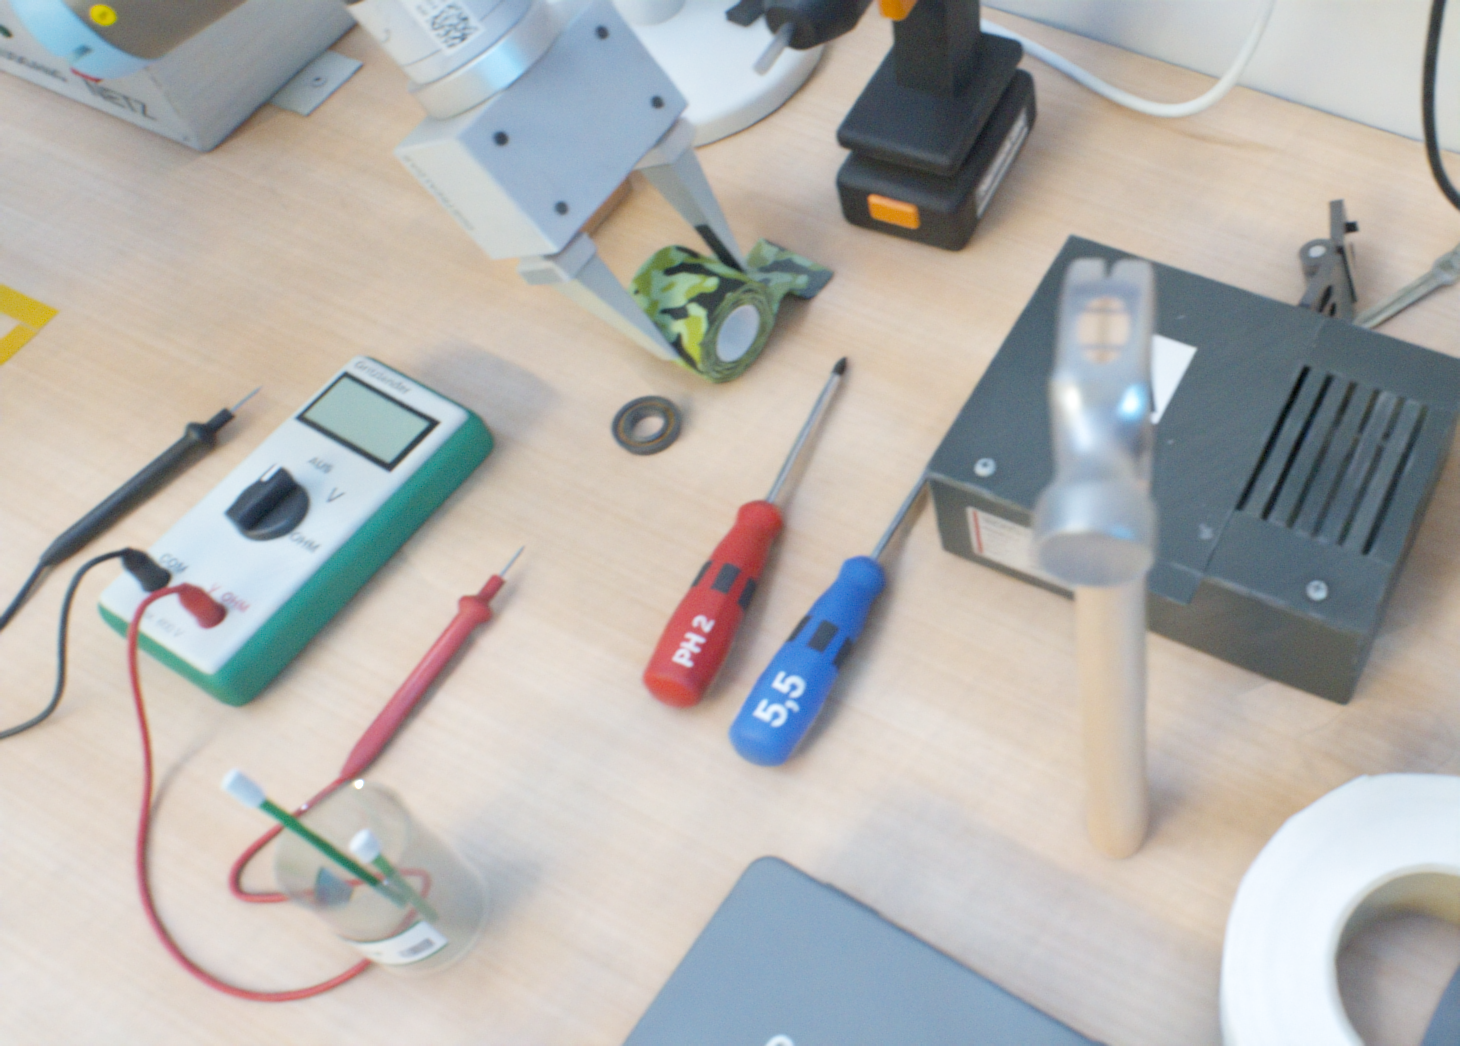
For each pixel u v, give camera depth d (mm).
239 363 801
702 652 670
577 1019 608
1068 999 607
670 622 677
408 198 865
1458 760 658
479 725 680
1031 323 707
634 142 704
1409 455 712
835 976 565
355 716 685
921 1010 557
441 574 725
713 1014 558
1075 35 926
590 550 730
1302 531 640
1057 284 720
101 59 624
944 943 620
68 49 615
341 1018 610
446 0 631
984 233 837
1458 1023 595
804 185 862
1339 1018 547
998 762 664
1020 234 836
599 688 689
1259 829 644
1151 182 855
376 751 669
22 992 620
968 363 787
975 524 682
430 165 664
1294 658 653
